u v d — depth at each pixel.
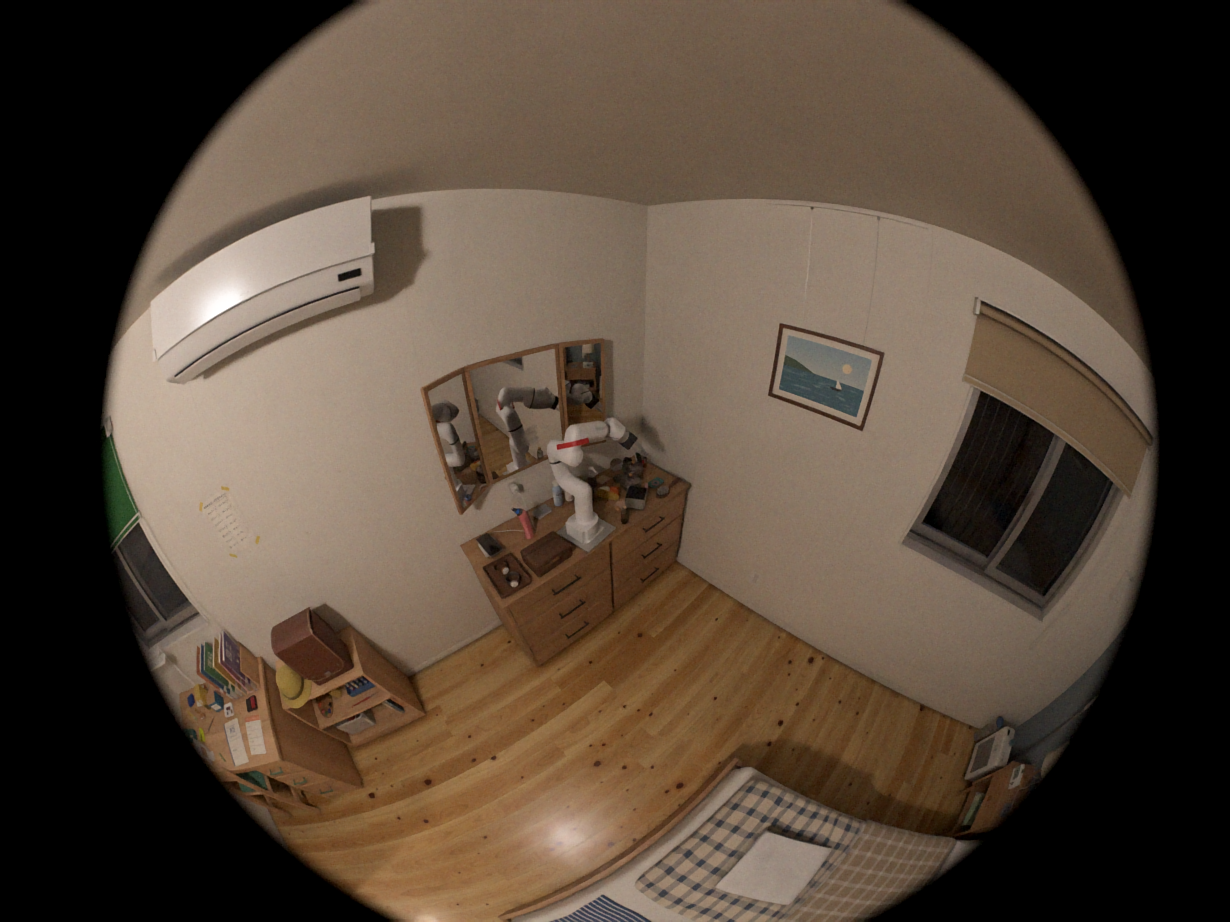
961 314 0.651
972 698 0.734
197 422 0.358
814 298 1.064
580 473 1.846
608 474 1.949
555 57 0.208
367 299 0.766
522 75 0.243
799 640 1.689
